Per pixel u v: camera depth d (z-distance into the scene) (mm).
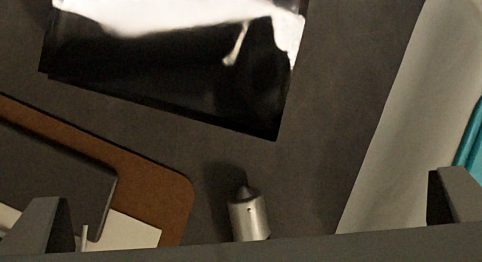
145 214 334
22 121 318
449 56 326
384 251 119
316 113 341
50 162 318
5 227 323
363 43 339
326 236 123
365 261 118
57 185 320
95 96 323
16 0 311
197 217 340
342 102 343
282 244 122
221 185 340
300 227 350
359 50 340
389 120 345
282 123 340
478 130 312
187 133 333
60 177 319
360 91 343
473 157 311
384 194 338
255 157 340
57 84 320
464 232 121
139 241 335
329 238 122
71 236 182
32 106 320
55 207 177
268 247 122
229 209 331
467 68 317
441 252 117
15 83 317
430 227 122
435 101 327
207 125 334
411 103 337
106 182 323
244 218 327
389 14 339
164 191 334
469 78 316
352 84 342
